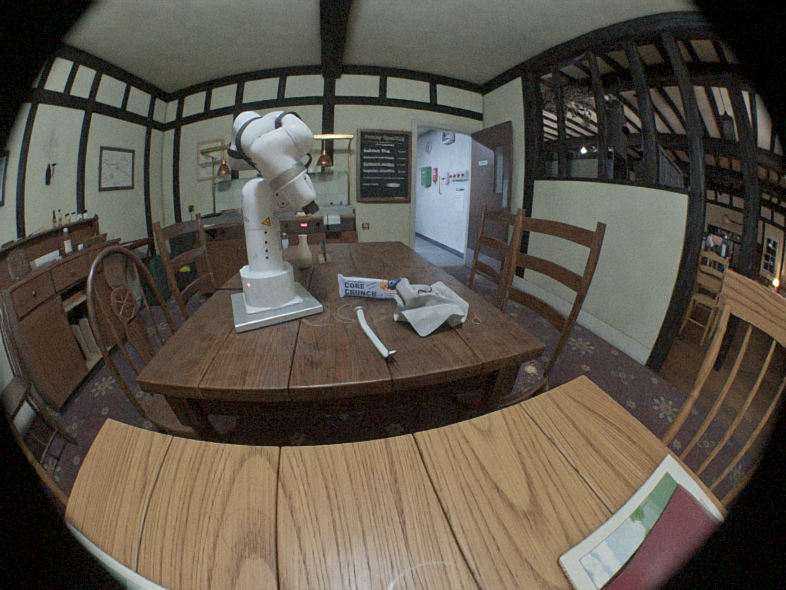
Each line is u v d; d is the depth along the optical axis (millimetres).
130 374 999
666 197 946
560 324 682
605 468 151
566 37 1177
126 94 1035
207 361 336
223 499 135
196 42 1111
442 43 1857
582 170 1820
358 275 801
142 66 962
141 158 1717
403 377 347
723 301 186
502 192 2632
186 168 2321
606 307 1602
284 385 313
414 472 198
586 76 1853
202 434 342
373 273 823
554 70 1624
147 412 426
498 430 242
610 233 1519
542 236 2346
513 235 970
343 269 862
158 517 78
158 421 416
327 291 662
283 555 99
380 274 813
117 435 137
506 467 192
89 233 1056
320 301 598
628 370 1184
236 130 440
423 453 221
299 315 506
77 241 898
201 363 328
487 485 175
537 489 158
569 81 2129
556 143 5078
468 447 224
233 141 487
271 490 161
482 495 165
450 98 2823
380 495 173
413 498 169
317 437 946
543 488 157
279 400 313
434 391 431
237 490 150
